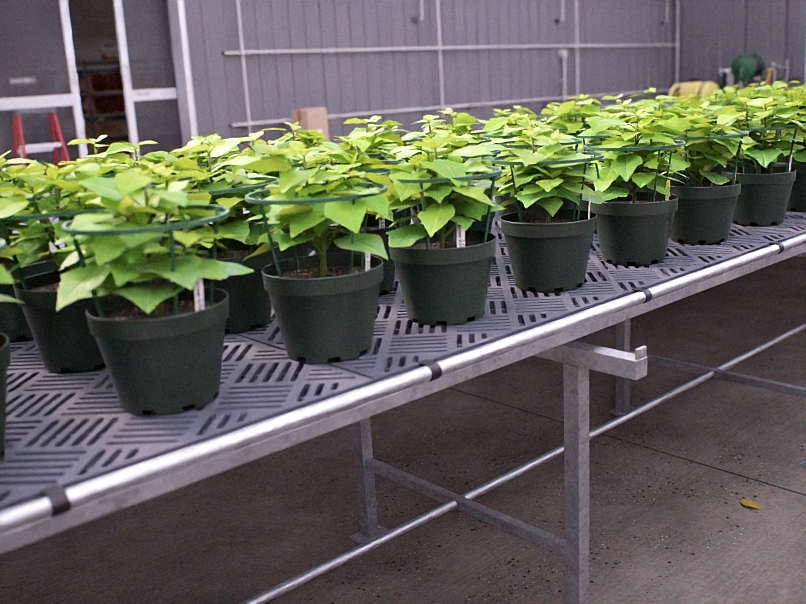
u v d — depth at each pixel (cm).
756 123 239.3
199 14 932.7
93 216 114.1
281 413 121.8
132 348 117.5
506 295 179.2
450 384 141.1
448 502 205.6
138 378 119.5
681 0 1535.0
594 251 218.8
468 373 143.6
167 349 118.1
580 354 167.9
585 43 1381.5
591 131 234.6
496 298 177.9
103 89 1188.2
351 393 127.5
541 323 158.3
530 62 1300.4
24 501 98.8
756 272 516.7
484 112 1251.2
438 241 171.4
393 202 157.4
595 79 1414.9
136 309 130.1
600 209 198.6
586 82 1397.0
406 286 160.0
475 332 154.1
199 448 111.0
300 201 130.4
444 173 148.8
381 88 1116.6
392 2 1108.5
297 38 1020.9
